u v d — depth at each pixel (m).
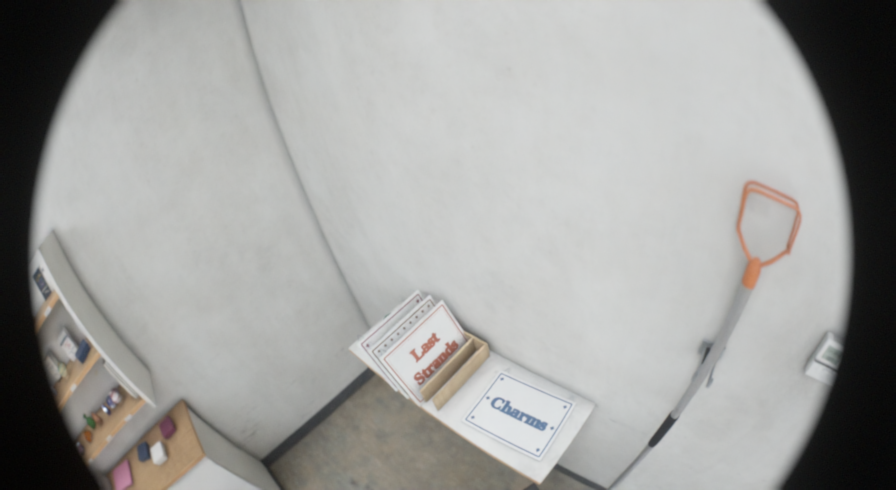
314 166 1.301
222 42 0.986
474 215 0.831
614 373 0.795
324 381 1.966
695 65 0.308
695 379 0.526
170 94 0.911
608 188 0.540
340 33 0.736
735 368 0.492
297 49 0.900
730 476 0.606
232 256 1.360
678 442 0.737
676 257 0.507
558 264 0.732
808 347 0.313
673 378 0.648
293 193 1.506
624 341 0.710
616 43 0.375
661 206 0.481
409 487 1.605
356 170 1.089
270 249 1.499
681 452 0.747
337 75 0.853
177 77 0.904
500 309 0.993
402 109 0.773
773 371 0.406
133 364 0.955
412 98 0.729
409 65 0.670
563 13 0.397
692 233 0.459
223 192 1.247
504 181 0.702
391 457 1.774
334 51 0.796
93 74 0.560
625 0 0.318
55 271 0.543
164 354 1.166
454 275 1.056
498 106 0.597
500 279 0.909
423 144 0.801
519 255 0.804
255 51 1.097
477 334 1.183
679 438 0.726
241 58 1.084
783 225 0.309
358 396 2.153
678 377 0.634
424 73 0.659
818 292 0.274
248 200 1.348
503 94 0.572
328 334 1.897
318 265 1.726
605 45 0.389
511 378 1.074
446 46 0.579
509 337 1.050
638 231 0.542
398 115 0.796
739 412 0.516
